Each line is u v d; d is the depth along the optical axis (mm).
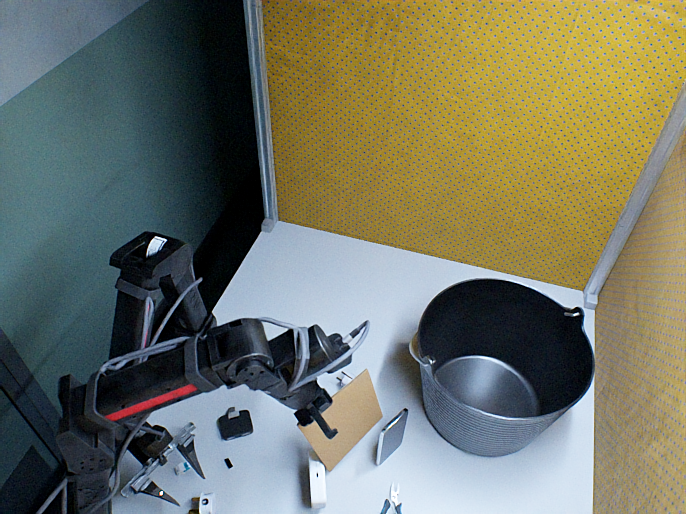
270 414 1199
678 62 1018
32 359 1624
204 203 2499
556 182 1270
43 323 1638
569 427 1190
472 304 1214
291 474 1108
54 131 1510
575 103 1132
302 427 920
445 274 1497
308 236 1589
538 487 1098
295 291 1444
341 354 821
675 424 810
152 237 978
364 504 1070
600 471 1081
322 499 1004
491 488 1096
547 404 1181
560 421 1200
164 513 1049
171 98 2042
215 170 2533
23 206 1461
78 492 803
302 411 842
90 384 706
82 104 1593
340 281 1472
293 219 1612
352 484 1097
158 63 1912
